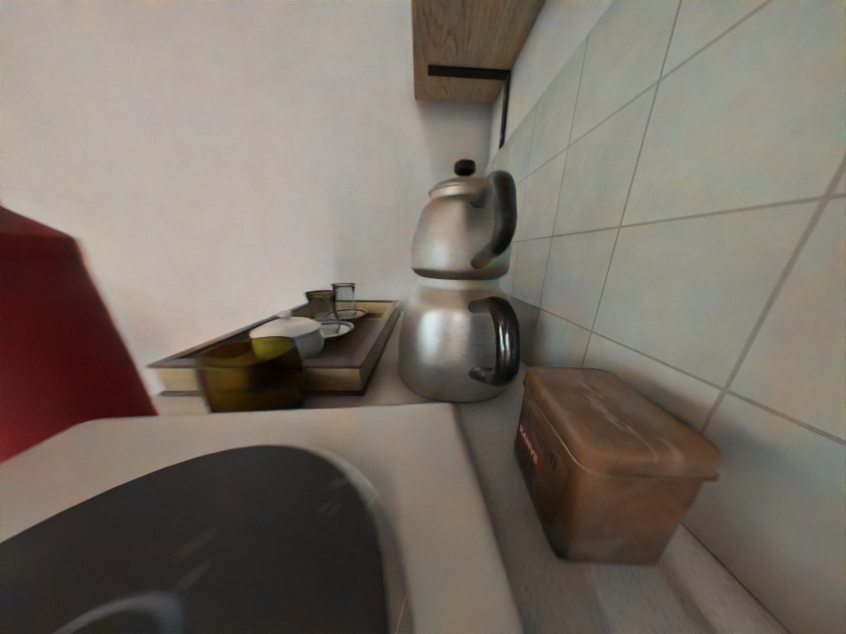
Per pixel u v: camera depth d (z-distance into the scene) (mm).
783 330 103
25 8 442
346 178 568
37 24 450
